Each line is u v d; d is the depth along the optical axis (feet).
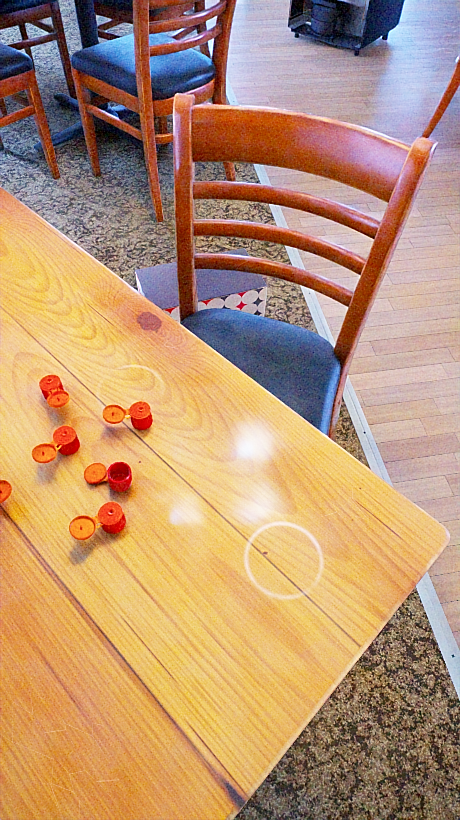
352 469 1.828
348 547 1.659
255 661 1.456
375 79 9.573
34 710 1.374
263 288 4.986
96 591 1.560
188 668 1.441
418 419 5.021
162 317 2.256
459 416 5.053
